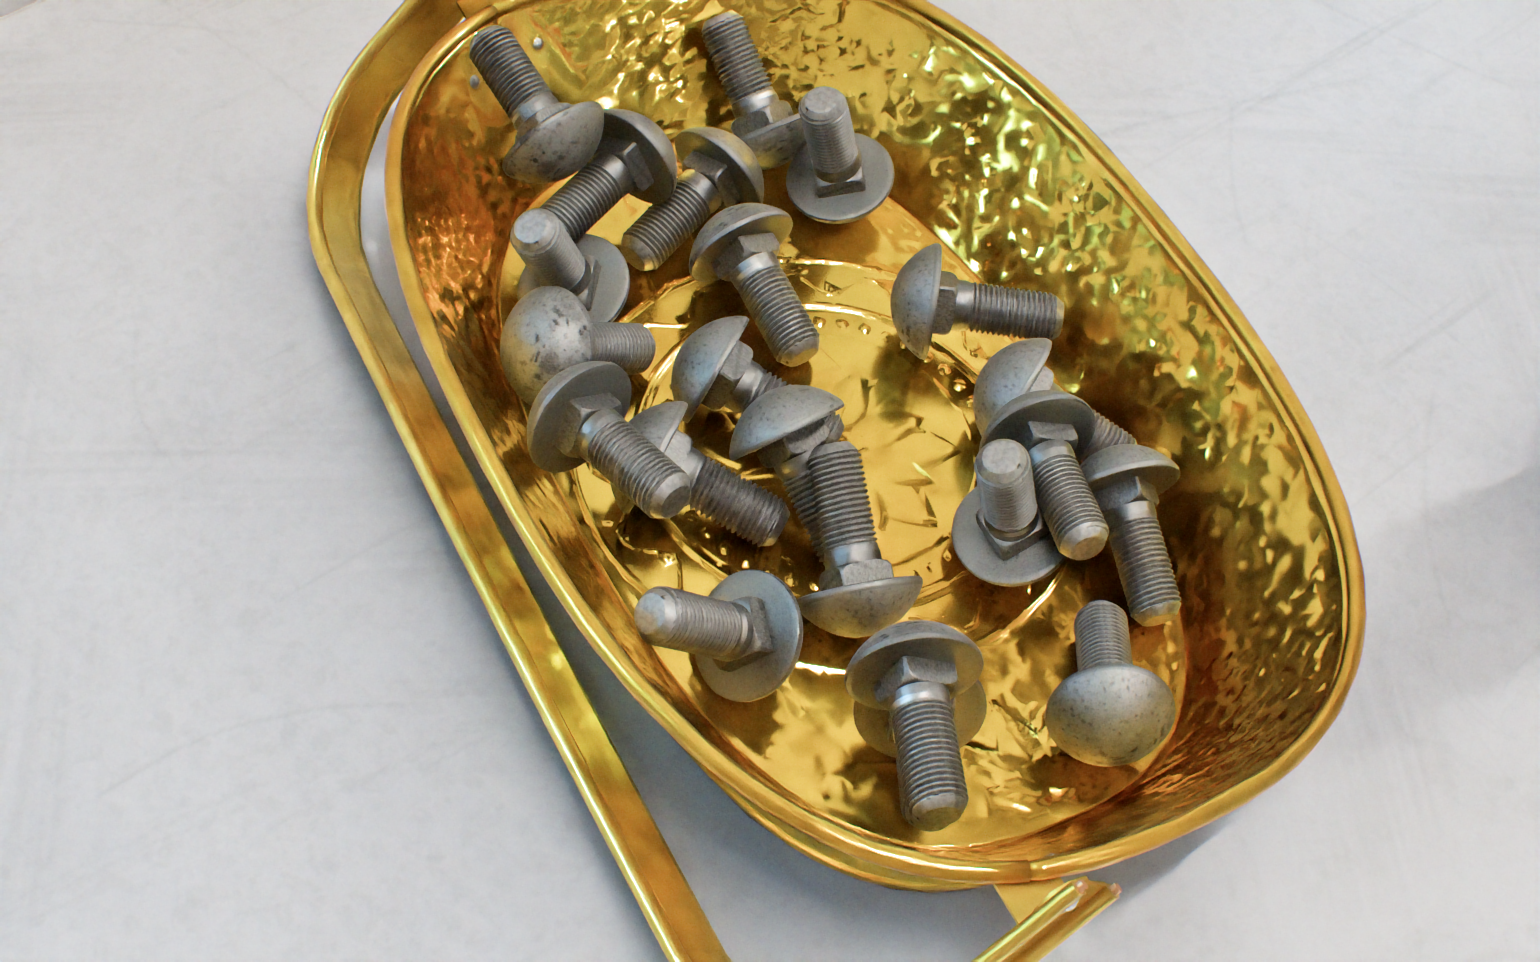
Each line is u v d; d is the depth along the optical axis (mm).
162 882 489
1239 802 467
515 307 550
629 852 494
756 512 539
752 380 558
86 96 646
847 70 635
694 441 568
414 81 571
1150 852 533
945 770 464
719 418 574
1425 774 558
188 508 556
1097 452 555
